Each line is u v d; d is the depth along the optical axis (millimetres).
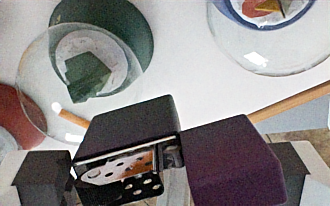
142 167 85
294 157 90
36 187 82
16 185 82
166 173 566
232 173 68
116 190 87
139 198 85
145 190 88
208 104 292
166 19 249
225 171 69
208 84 280
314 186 83
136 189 90
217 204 70
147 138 96
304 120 1048
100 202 86
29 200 84
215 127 89
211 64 269
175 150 91
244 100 287
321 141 1415
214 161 74
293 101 284
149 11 246
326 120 1043
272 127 1071
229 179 68
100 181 84
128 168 87
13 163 89
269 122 1060
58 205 85
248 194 69
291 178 85
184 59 268
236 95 285
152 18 249
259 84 277
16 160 90
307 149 93
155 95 289
